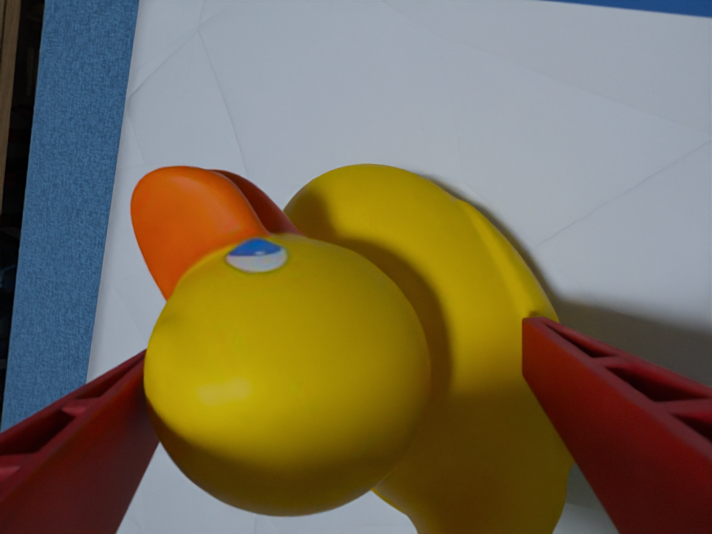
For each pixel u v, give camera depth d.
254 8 0.165
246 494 0.070
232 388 0.066
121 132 0.196
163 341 0.069
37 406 0.241
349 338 0.070
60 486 0.058
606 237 0.125
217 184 0.083
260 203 0.091
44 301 0.232
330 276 0.075
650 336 0.122
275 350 0.067
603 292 0.126
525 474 0.099
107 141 0.205
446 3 0.137
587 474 0.073
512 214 0.134
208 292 0.073
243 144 0.171
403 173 0.118
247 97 0.169
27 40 1.308
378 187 0.112
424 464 0.104
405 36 0.143
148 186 0.085
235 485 0.069
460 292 0.102
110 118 0.203
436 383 0.100
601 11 0.121
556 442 0.103
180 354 0.068
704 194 0.115
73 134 0.214
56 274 0.227
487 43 0.133
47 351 0.234
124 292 0.202
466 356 0.100
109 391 0.075
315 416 0.067
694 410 0.057
